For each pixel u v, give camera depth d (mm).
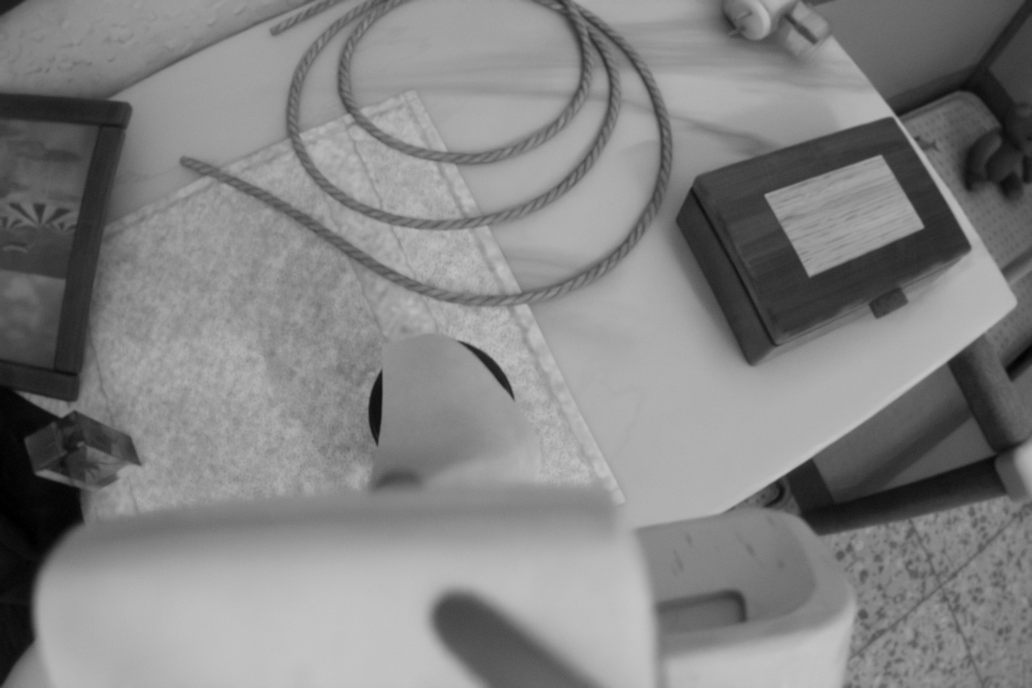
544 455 415
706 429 424
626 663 60
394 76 503
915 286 433
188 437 412
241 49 513
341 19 514
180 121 490
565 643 60
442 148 480
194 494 400
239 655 58
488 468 267
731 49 521
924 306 454
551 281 453
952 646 1167
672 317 446
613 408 427
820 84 514
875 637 1182
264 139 484
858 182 418
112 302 439
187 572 60
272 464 408
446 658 59
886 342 444
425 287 439
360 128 485
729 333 444
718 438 422
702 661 123
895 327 448
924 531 1251
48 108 406
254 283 445
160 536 64
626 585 61
